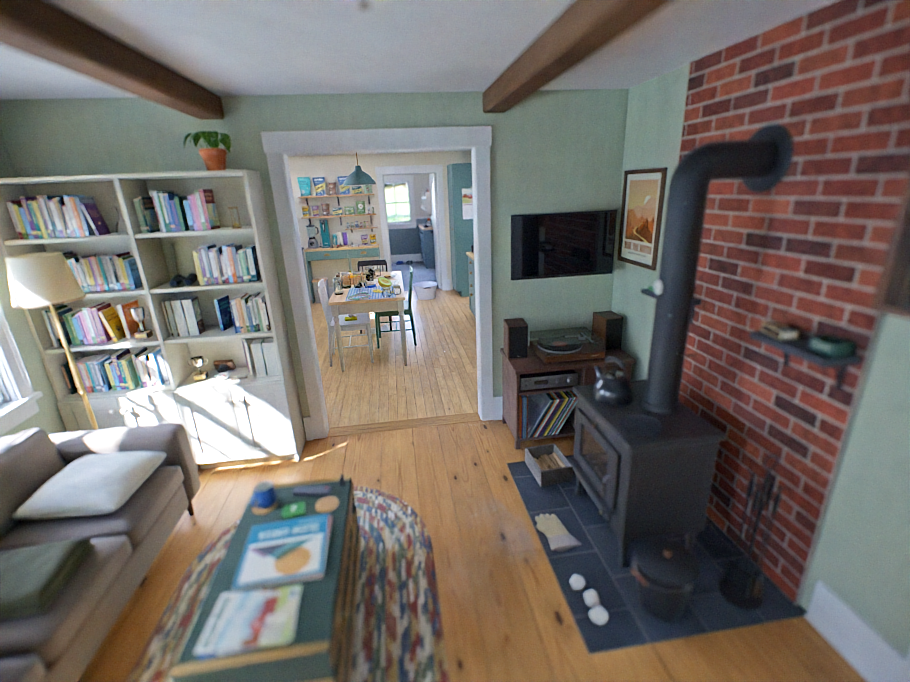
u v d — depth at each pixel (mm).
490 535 2349
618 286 3219
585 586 2029
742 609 1889
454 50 1904
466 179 6836
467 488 2722
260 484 1987
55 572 1582
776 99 1779
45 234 2466
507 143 2869
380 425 3486
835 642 1731
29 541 1872
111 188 2628
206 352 3021
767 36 1796
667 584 1757
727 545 2220
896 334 1443
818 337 1617
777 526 1955
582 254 2998
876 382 1517
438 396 3935
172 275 2832
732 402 2163
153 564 2256
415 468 2938
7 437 2190
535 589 2025
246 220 2789
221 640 1381
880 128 1418
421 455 3077
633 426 1986
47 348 2632
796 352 1618
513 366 2926
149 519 2032
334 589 1553
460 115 2776
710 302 2253
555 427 3093
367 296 4352
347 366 4698
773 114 1799
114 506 1933
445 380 4255
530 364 2946
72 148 2545
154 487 2168
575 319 3343
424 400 3872
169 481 2236
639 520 2030
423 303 7128
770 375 1923
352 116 2693
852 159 1510
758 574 1856
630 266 3032
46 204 2420
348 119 2695
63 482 2003
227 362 2969
